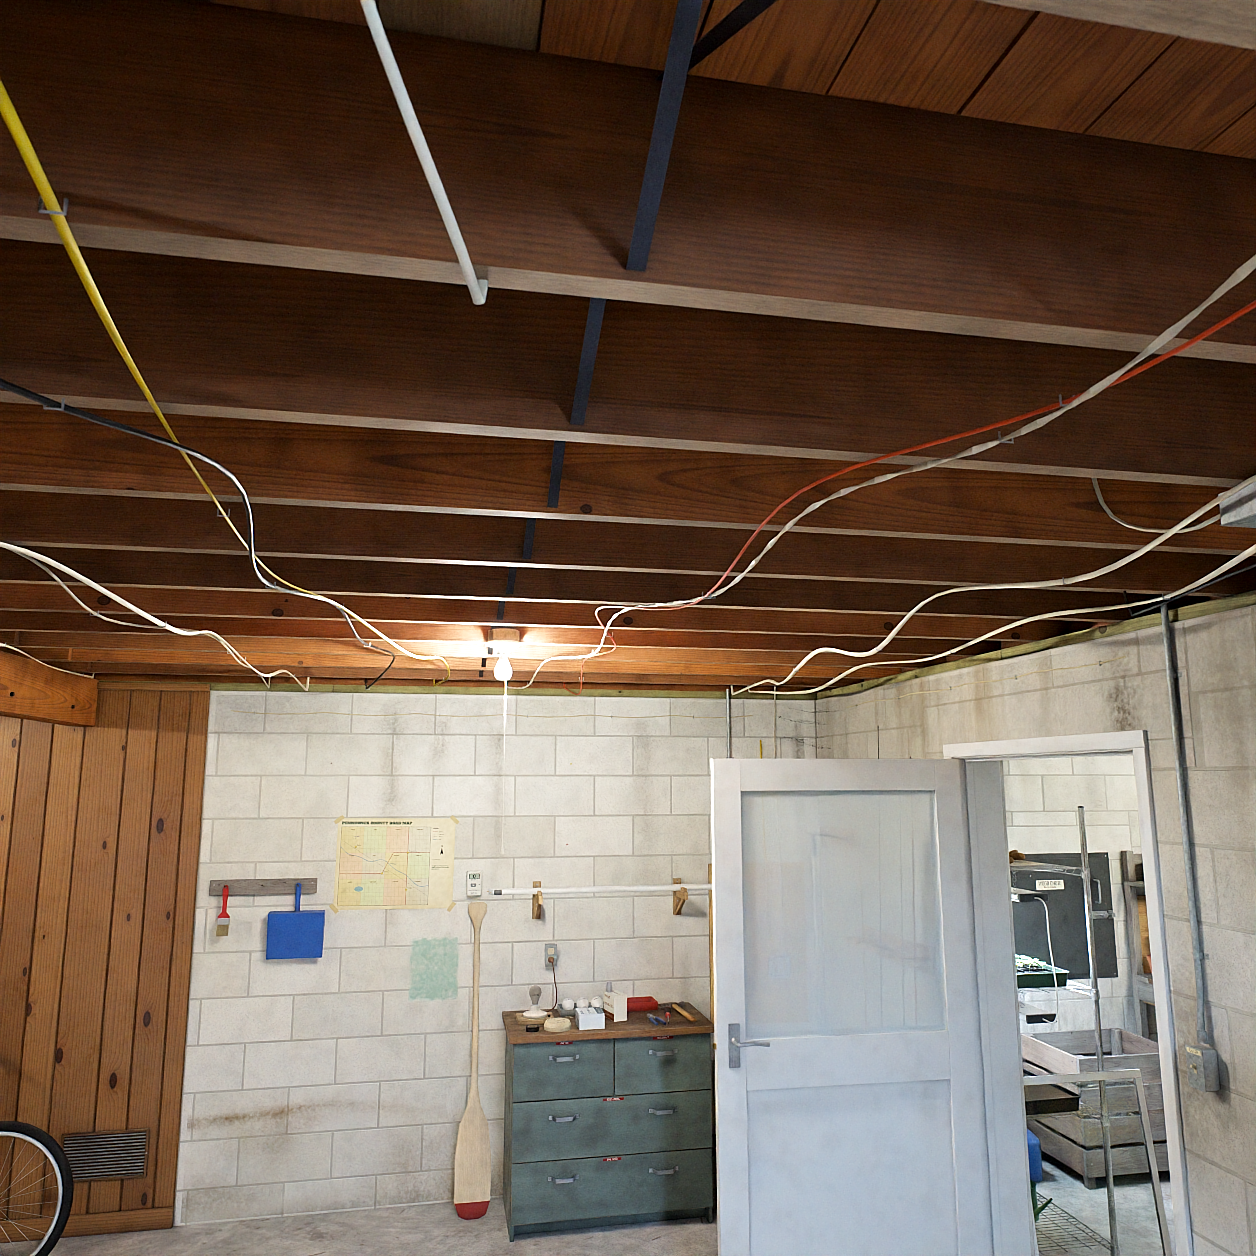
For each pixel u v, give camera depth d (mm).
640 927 4773
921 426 1417
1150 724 2712
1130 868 5308
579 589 2527
